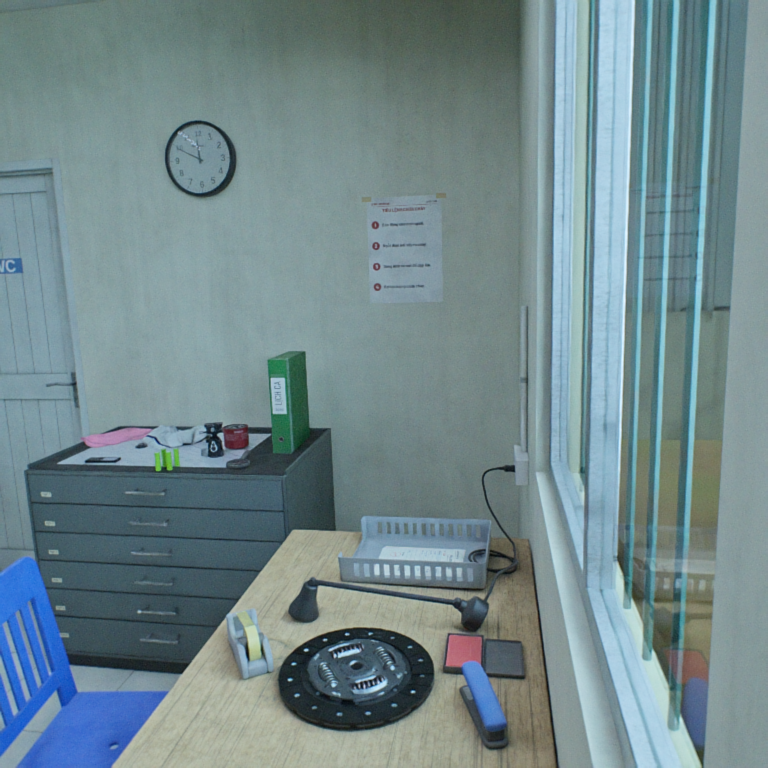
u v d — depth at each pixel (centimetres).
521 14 220.8
